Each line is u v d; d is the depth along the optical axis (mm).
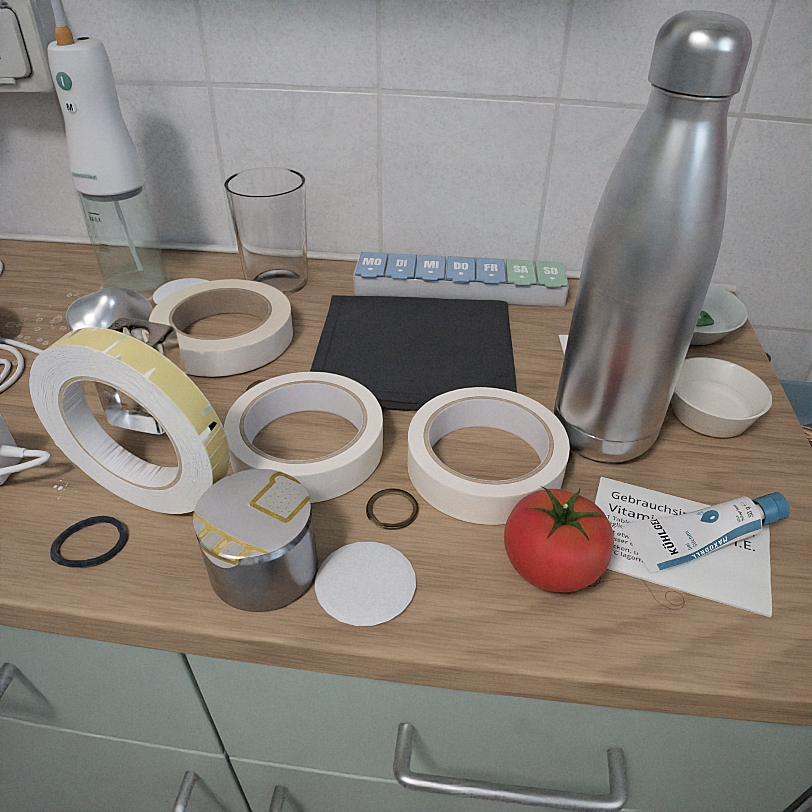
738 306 563
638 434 412
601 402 400
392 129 577
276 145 599
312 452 443
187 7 531
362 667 341
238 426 423
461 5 508
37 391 365
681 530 385
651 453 448
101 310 512
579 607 354
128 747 489
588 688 328
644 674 325
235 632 339
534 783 437
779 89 516
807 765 379
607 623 347
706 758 386
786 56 500
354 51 539
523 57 527
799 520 403
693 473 434
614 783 374
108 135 509
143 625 343
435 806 486
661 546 378
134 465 398
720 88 292
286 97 570
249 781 501
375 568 367
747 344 553
